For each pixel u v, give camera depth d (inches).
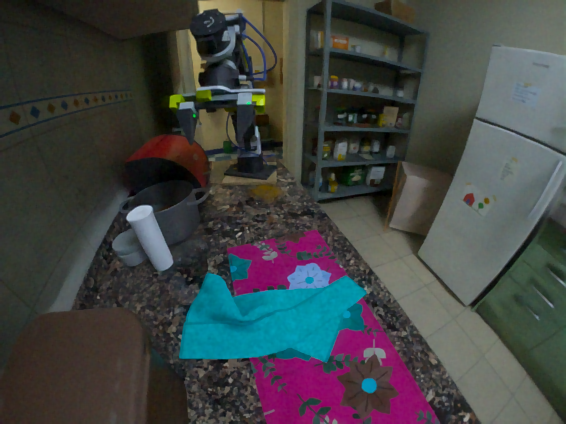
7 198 5.99
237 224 20.75
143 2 11.10
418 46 58.60
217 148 147.77
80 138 13.00
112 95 18.33
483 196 37.00
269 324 11.68
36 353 4.01
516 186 28.75
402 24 49.60
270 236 19.27
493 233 35.77
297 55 60.68
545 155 21.46
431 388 8.34
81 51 11.15
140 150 22.55
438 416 7.04
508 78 23.37
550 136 19.56
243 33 11.57
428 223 65.87
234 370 9.98
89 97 13.76
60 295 9.18
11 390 2.70
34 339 4.36
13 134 6.09
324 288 13.97
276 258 16.97
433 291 51.72
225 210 22.84
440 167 69.10
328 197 85.43
